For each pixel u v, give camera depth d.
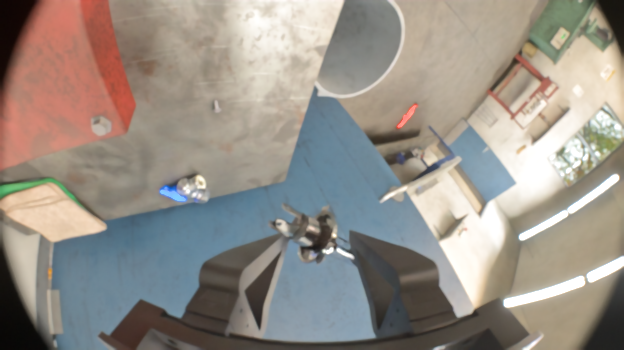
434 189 3.008
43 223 0.108
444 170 2.350
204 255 0.355
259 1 0.129
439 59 1.605
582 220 1.409
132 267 0.267
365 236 0.112
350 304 0.381
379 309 0.077
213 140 0.242
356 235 0.116
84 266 0.203
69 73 0.054
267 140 0.297
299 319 0.332
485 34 1.477
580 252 1.058
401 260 0.069
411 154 3.017
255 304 0.080
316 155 0.659
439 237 2.350
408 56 1.417
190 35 0.125
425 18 1.102
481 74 2.319
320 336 0.316
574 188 1.777
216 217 0.421
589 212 1.313
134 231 0.315
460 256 2.228
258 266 0.077
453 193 3.143
